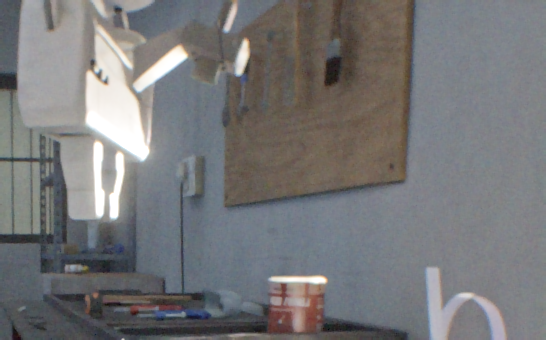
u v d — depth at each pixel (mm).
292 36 2088
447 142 1461
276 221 2265
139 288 3519
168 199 3451
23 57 407
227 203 2627
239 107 2345
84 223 4820
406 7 1554
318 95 1943
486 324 1361
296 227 2130
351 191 1825
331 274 1932
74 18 402
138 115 556
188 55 489
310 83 1986
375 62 1673
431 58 1505
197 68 479
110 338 1473
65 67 403
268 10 2247
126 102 512
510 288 1300
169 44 474
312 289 1502
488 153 1348
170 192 3415
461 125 1419
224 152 2703
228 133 2604
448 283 1466
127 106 516
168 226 3460
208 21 2849
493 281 1341
